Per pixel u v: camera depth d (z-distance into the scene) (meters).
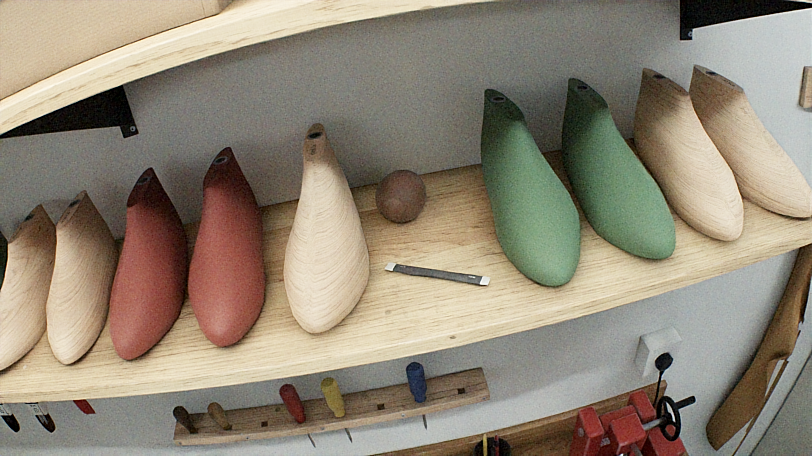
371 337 0.479
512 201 0.522
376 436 1.046
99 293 0.548
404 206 0.586
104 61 0.301
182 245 0.614
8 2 0.291
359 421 0.900
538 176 0.524
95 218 0.618
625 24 0.624
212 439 0.895
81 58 0.334
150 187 0.583
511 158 0.544
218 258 0.512
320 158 0.547
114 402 0.915
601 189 0.526
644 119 0.633
